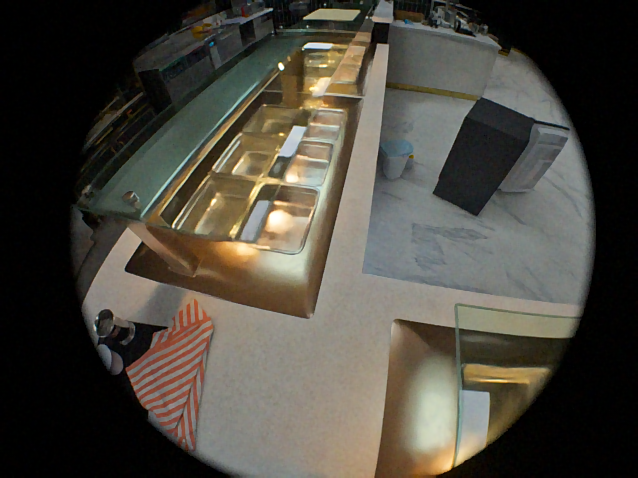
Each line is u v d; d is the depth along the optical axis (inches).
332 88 58.13
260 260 29.21
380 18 77.39
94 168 68.08
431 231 75.18
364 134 45.69
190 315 25.10
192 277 27.77
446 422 19.08
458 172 72.33
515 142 55.35
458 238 73.55
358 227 32.38
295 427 19.30
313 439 18.73
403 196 84.26
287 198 39.06
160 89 86.88
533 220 77.99
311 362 22.66
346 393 21.02
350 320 25.10
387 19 77.19
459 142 65.67
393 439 18.51
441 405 20.00
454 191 77.93
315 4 178.66
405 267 67.70
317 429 19.23
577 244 71.63
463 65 117.61
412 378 21.54
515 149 56.47
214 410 19.82
